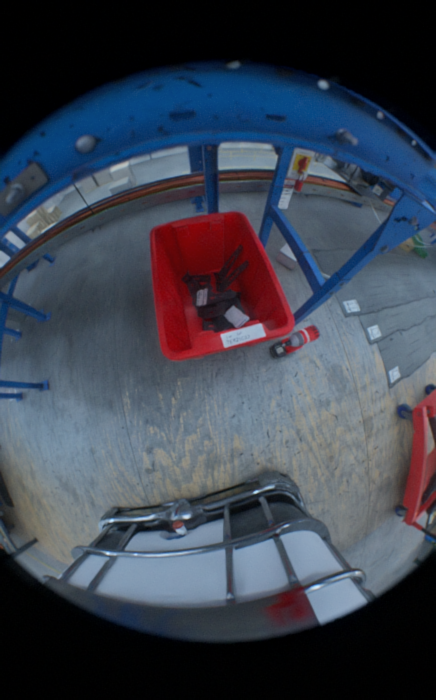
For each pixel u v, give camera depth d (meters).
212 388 0.706
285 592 0.107
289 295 0.806
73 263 0.881
